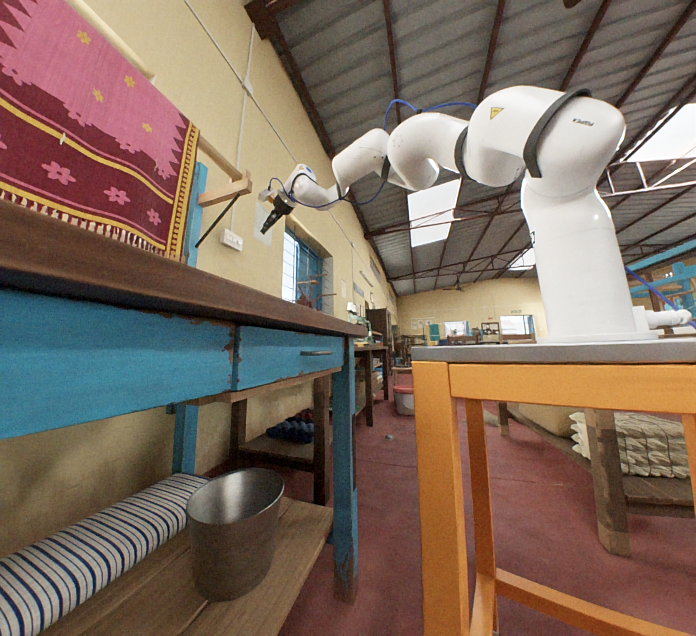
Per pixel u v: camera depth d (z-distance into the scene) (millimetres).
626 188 4482
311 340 479
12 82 398
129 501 606
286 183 753
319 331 487
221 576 416
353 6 1797
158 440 903
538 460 1308
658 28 2012
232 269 1363
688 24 1958
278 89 2005
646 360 145
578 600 390
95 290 132
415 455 1444
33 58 426
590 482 1057
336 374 698
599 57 2267
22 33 402
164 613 388
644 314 260
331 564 701
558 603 390
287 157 2089
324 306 3044
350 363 701
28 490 567
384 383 3063
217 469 1154
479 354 206
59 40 464
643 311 261
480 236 6370
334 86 2360
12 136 407
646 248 6685
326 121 2740
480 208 4987
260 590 439
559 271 308
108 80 562
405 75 2329
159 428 911
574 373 167
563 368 172
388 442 1659
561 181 291
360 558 721
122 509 571
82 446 685
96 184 532
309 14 1797
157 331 199
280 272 1856
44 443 608
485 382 201
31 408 126
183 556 514
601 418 737
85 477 683
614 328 263
